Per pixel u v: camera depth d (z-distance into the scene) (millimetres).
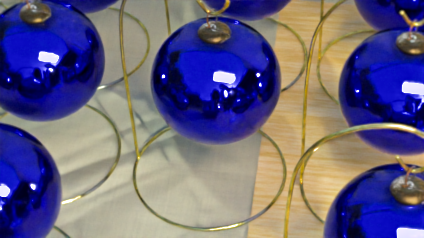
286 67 928
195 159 849
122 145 862
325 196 813
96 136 870
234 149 857
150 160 849
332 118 878
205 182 830
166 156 852
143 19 987
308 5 995
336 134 586
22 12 746
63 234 788
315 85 909
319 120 877
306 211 801
